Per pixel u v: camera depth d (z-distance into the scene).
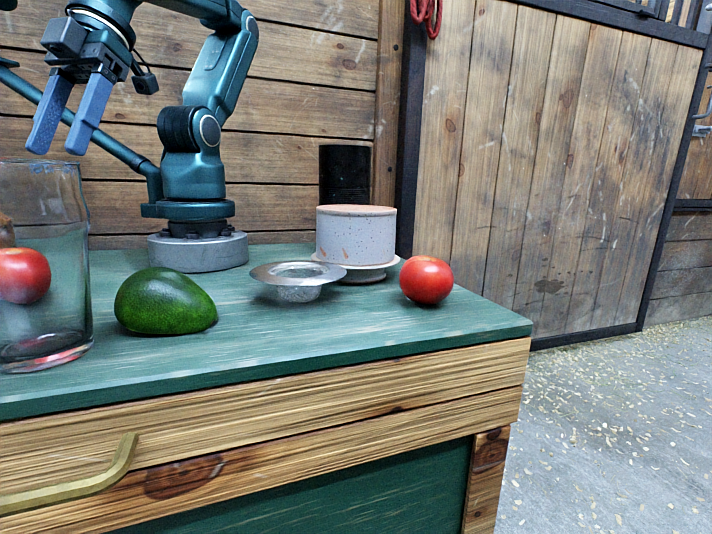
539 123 1.152
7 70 0.606
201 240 0.529
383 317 0.382
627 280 1.512
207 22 0.570
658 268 1.704
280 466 0.317
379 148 1.050
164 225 0.922
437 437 0.377
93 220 0.866
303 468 0.326
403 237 1.075
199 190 0.524
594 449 0.956
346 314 0.387
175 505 0.291
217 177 0.542
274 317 0.373
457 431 0.386
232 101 0.574
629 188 1.373
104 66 0.405
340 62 0.971
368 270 0.496
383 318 0.379
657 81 1.283
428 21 0.913
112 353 0.290
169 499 0.288
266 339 0.323
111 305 0.392
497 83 1.062
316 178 1.028
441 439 0.380
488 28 1.008
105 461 0.262
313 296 0.438
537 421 1.060
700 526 0.749
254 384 0.289
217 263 0.535
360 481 0.366
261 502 0.329
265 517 0.335
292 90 0.948
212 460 0.292
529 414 1.091
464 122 1.059
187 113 0.500
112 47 0.411
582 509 0.779
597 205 1.336
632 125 1.295
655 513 0.775
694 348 1.570
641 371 1.363
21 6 0.730
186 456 0.284
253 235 1.008
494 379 0.385
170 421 0.272
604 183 1.320
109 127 0.831
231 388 0.283
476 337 0.360
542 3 1.039
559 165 1.223
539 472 0.875
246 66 0.599
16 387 0.242
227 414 0.287
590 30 1.131
